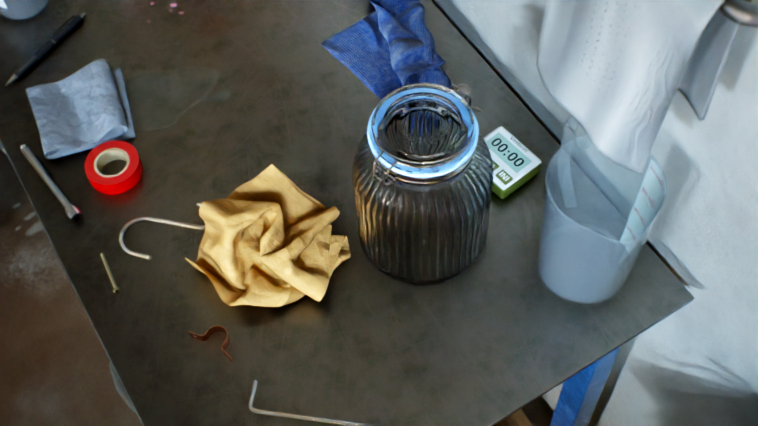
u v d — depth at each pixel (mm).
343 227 1087
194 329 1027
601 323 1017
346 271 1058
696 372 1151
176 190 1119
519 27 1131
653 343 1216
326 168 1129
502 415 968
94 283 1059
